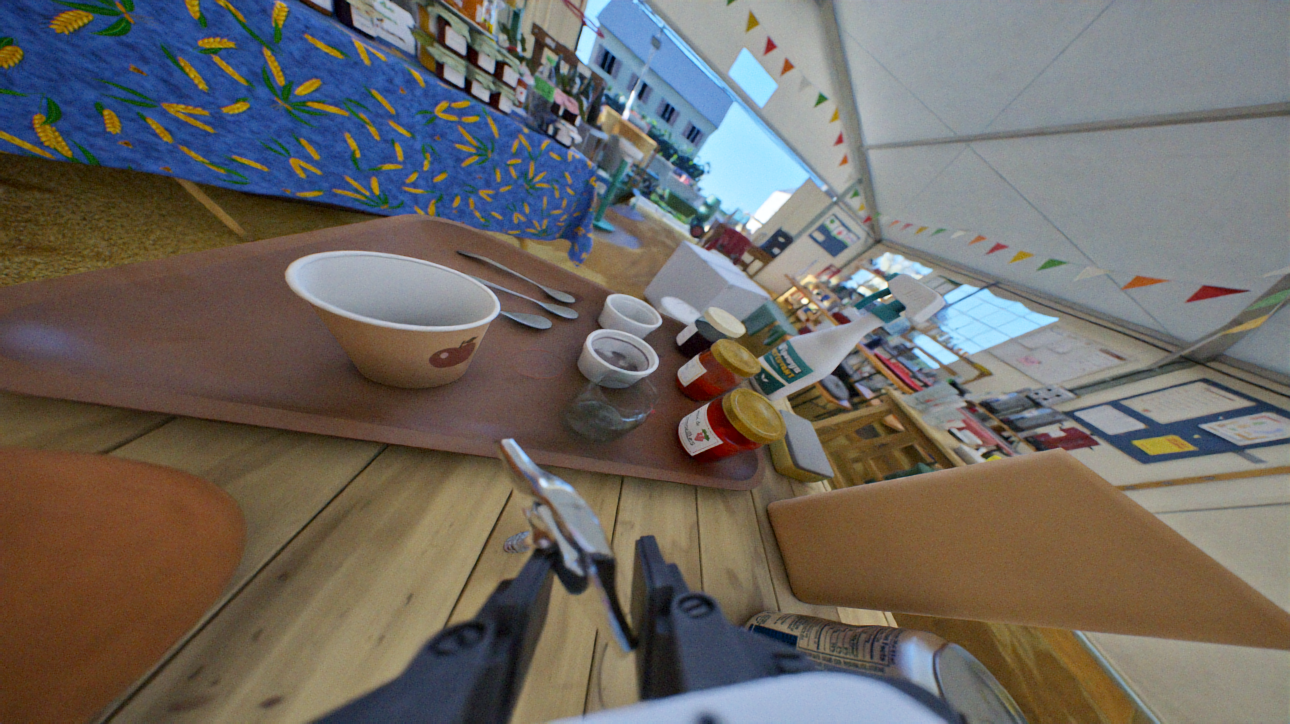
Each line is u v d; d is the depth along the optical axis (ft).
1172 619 0.336
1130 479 7.047
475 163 3.142
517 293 0.906
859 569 0.605
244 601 0.310
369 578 0.367
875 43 9.781
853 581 0.602
